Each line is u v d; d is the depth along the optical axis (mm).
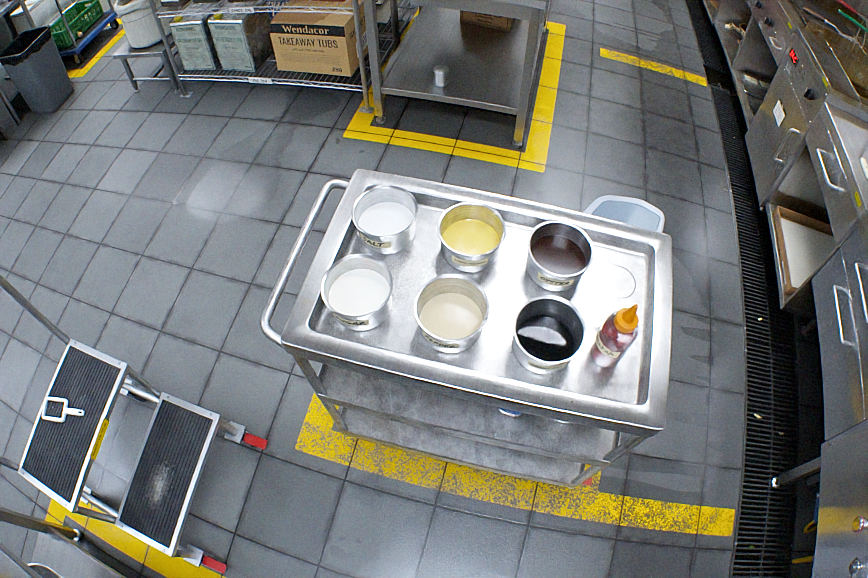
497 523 1485
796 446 1556
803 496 1450
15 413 1595
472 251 1045
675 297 1895
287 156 2278
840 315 1242
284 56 2303
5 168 2389
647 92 2564
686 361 1756
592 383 923
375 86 2185
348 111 2433
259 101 2504
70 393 1164
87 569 1137
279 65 2362
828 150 1378
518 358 936
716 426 1621
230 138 2360
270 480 1546
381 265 973
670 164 2271
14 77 2332
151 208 2140
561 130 2366
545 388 883
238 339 1806
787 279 1671
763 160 1956
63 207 2173
